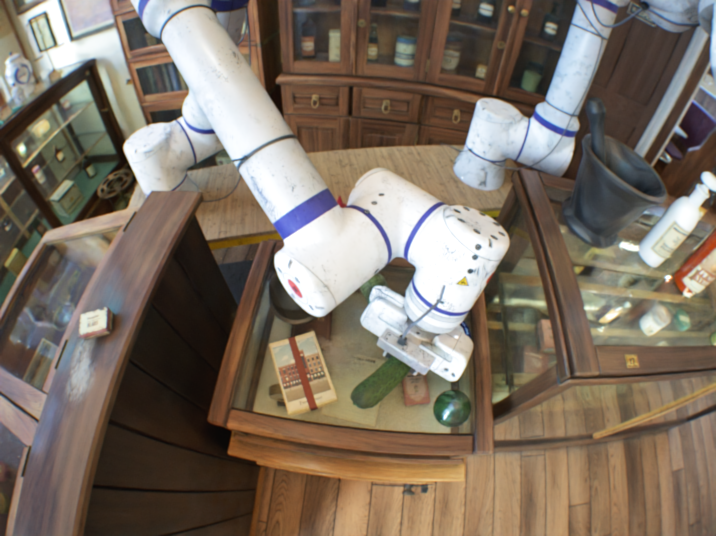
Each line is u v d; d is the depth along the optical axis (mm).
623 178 528
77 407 305
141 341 425
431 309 439
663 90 1332
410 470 690
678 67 1171
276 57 1490
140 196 1033
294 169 381
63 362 336
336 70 1389
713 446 1118
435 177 1137
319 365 587
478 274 410
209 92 349
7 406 324
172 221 497
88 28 1267
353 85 1394
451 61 1371
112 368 344
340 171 1127
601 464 1181
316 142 1691
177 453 519
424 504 1132
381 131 1602
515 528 1045
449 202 1063
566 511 1065
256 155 369
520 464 1222
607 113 1600
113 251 455
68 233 596
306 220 389
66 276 714
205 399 657
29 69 1057
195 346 609
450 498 1145
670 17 227
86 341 360
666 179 2496
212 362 694
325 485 1170
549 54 1330
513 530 1040
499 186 1125
